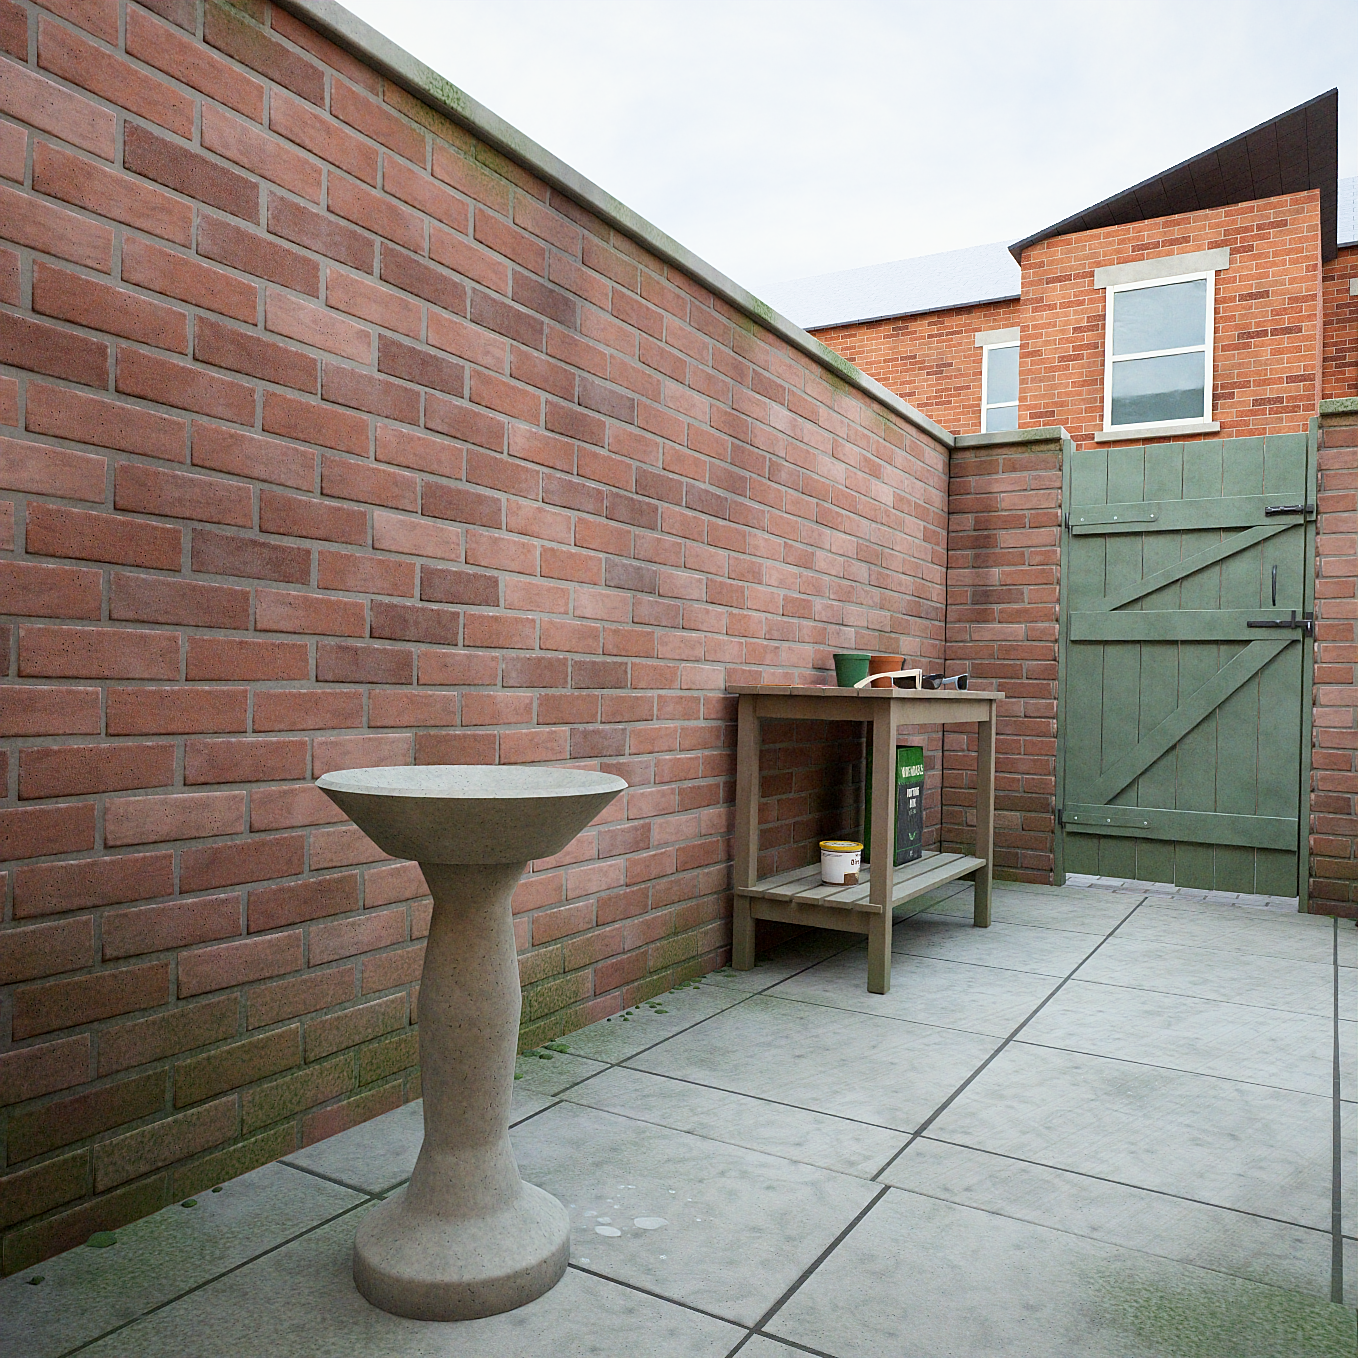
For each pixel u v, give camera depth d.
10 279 1.325
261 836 1.652
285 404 1.674
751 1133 1.824
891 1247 1.463
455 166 1.983
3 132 1.314
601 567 2.400
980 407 12.938
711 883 2.848
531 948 2.216
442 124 1.953
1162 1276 1.405
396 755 1.884
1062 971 2.958
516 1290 1.296
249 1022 1.638
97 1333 1.228
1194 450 4.060
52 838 1.380
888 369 13.524
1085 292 9.072
